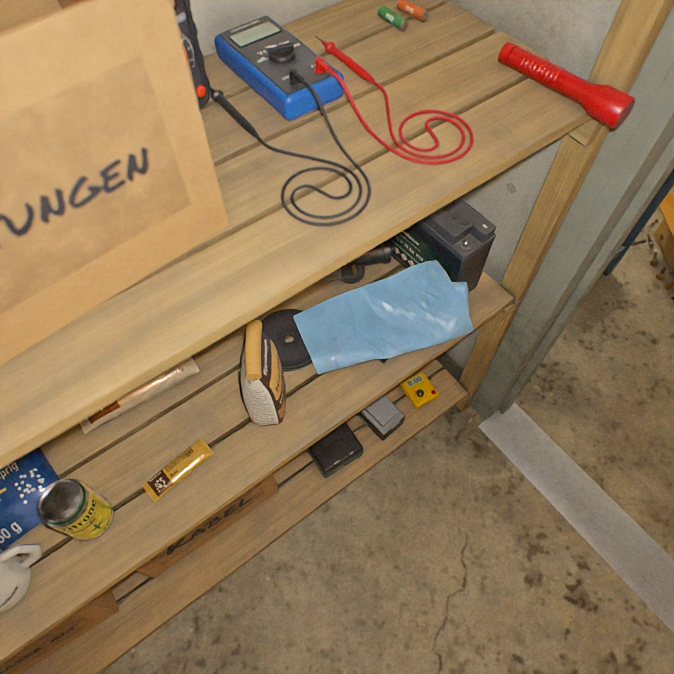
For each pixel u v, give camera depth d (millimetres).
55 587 740
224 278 496
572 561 1249
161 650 1163
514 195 903
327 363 895
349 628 1181
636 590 1214
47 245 405
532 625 1180
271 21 668
